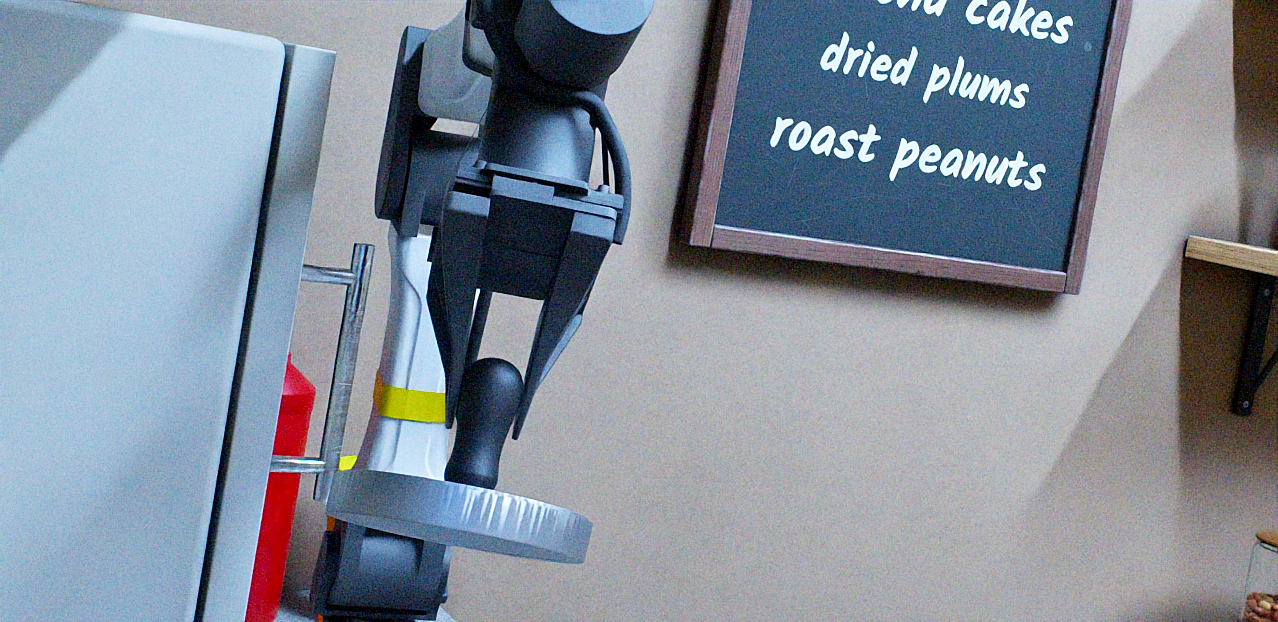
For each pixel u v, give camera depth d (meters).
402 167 1.120
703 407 1.656
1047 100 1.785
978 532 1.844
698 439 1.658
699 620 1.685
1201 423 1.986
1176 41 1.893
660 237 1.610
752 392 1.681
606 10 0.845
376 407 1.165
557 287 0.853
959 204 1.746
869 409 1.753
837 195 1.672
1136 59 1.868
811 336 1.707
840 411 1.735
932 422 1.794
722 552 1.688
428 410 1.156
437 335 0.891
